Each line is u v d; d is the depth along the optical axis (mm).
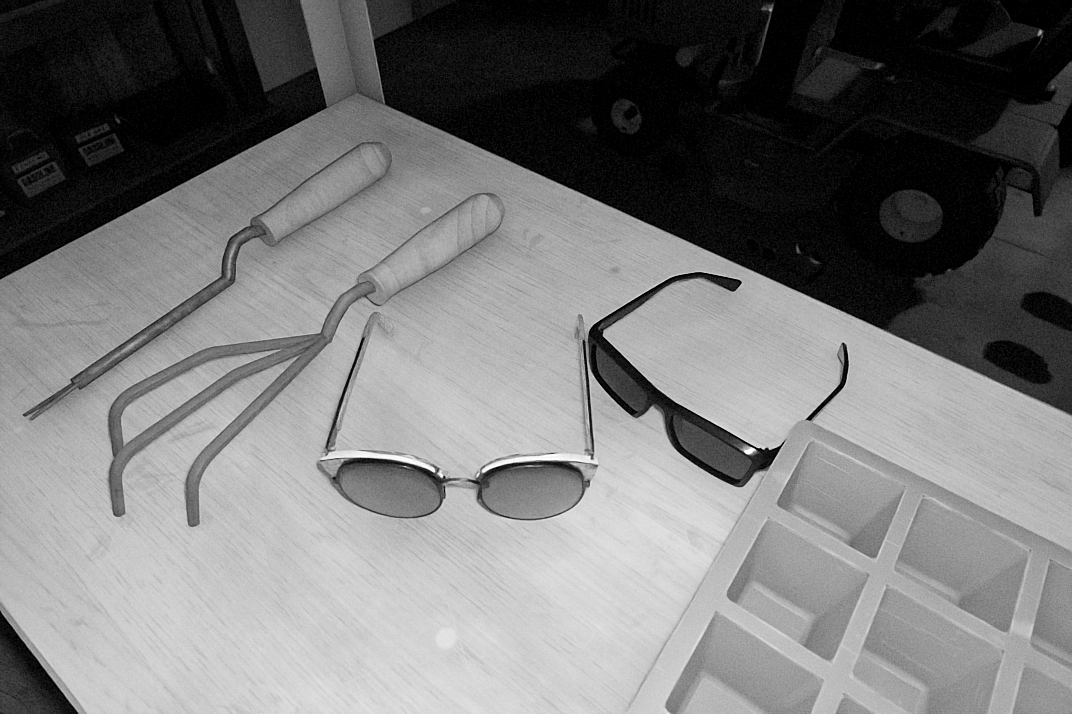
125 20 2796
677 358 430
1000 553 303
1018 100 2250
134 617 323
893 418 399
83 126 2459
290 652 313
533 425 396
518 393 411
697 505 362
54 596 330
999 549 302
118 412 363
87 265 487
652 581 335
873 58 3637
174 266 486
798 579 314
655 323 450
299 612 325
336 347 436
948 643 281
